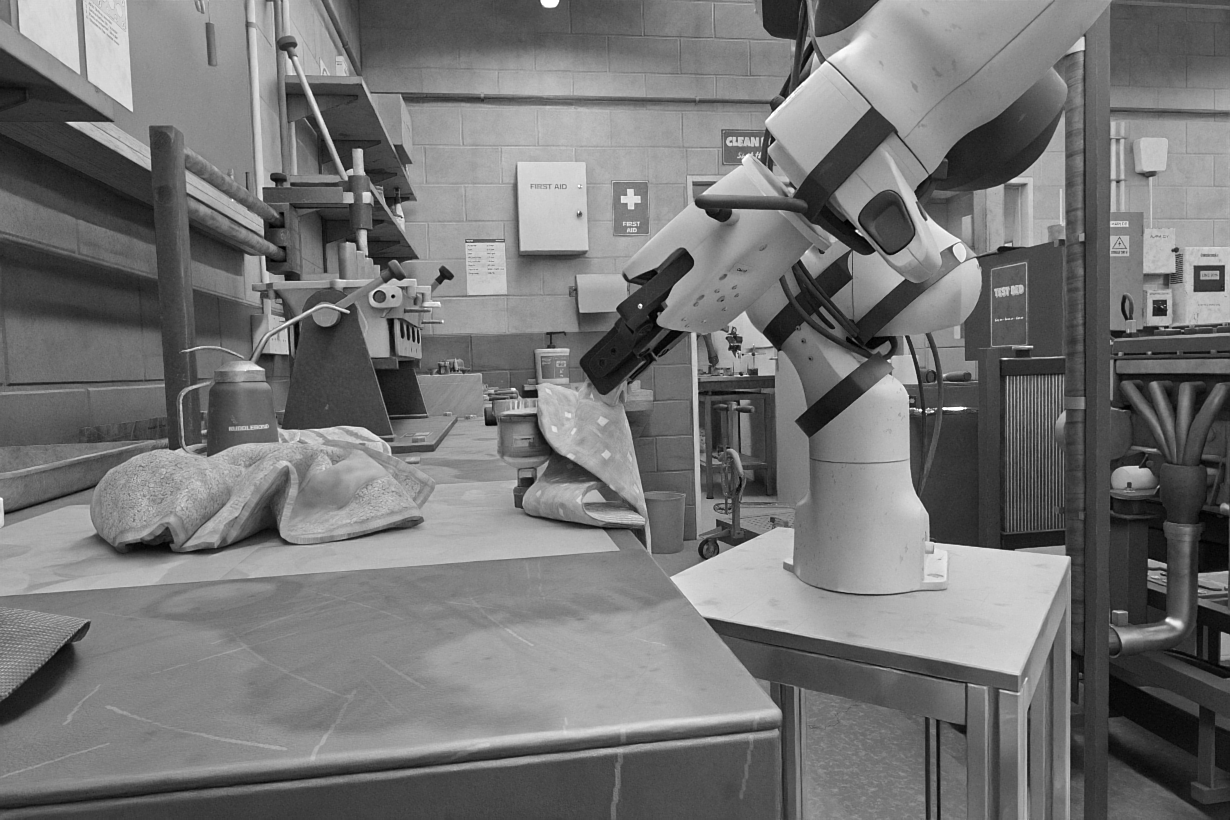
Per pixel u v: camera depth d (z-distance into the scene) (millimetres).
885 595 817
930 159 413
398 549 447
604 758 218
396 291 1083
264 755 208
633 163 4203
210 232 1644
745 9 4253
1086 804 1549
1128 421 1752
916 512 835
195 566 421
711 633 292
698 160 4256
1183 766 1824
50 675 270
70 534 522
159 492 455
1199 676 1511
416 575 389
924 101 393
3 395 988
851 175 407
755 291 492
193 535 458
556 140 4135
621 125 4183
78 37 1147
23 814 196
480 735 216
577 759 217
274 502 489
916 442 2342
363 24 3960
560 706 233
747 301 503
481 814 214
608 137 4176
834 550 843
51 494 672
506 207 4114
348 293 1086
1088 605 1524
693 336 4301
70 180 1166
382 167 3304
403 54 3997
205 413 1489
